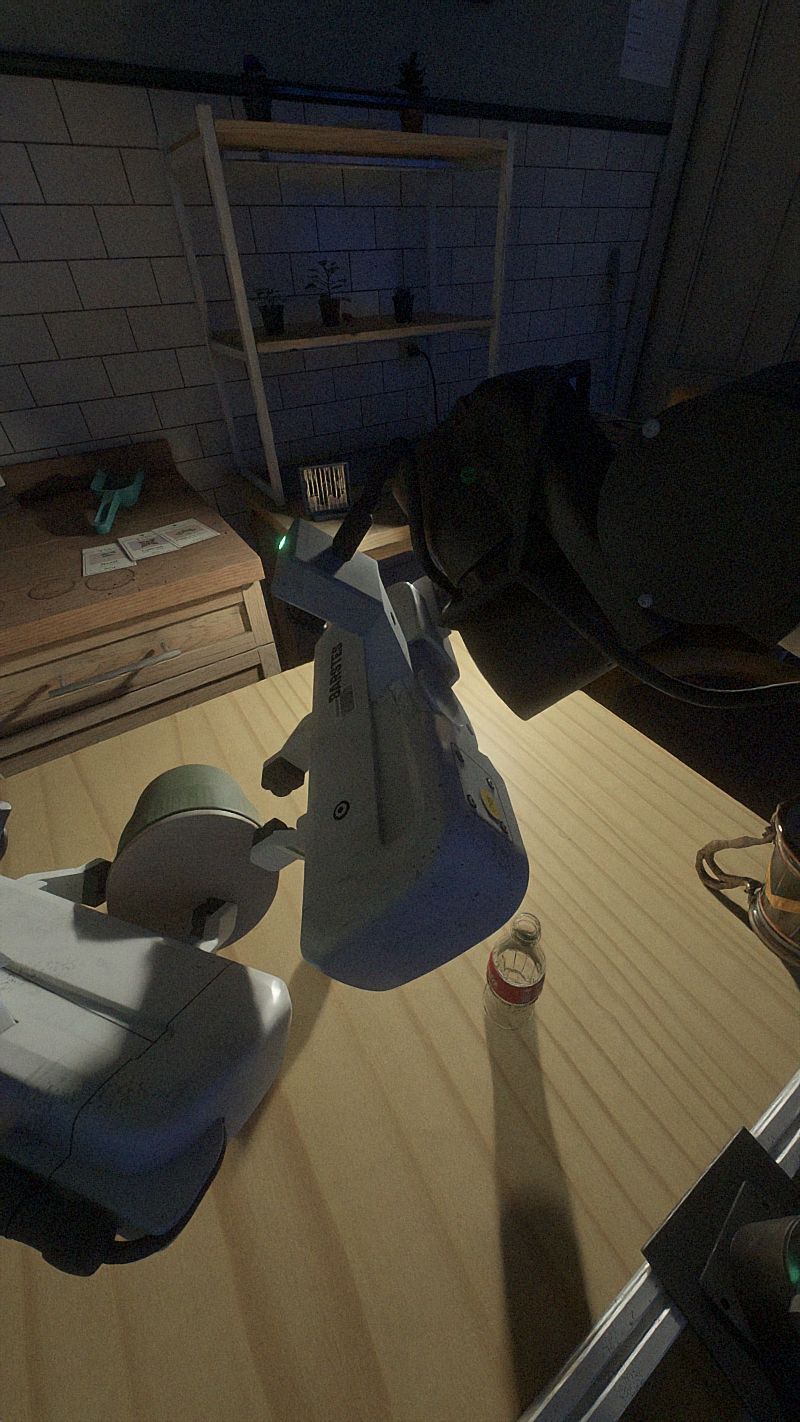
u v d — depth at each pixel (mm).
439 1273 383
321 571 164
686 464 121
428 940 161
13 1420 340
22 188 894
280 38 966
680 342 1773
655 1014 508
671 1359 351
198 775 308
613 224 1540
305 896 181
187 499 1095
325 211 1144
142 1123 142
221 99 965
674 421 119
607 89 1328
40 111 860
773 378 118
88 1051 158
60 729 868
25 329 989
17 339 991
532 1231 398
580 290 1601
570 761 760
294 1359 355
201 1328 367
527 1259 387
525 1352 355
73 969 188
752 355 1599
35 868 649
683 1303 346
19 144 867
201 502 1079
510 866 167
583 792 716
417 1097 463
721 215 1540
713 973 535
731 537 122
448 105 1152
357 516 170
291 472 1265
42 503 1100
